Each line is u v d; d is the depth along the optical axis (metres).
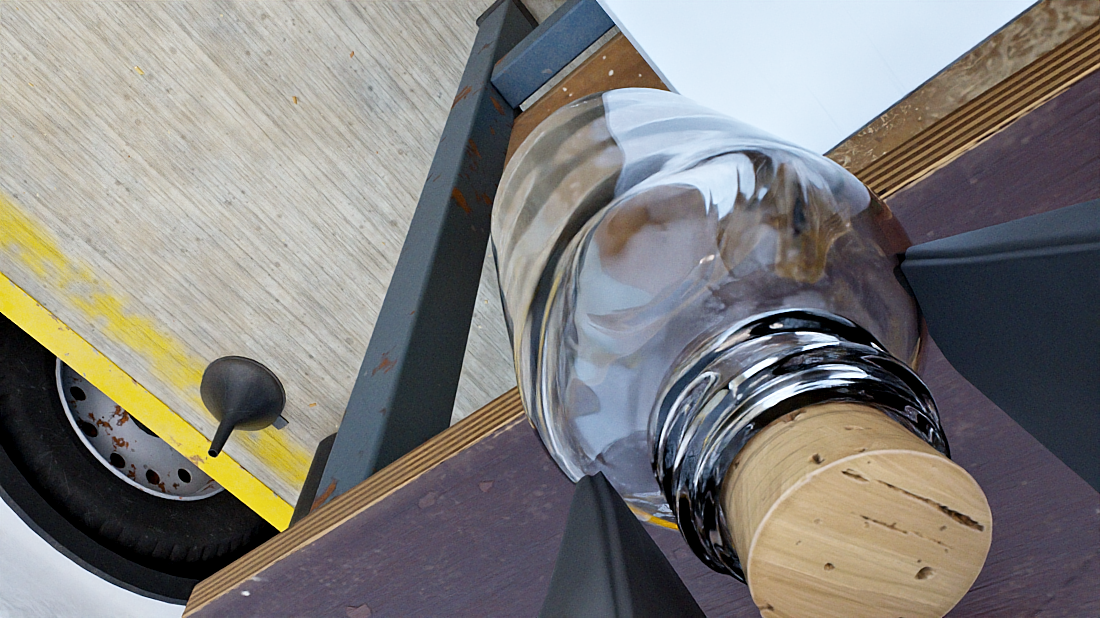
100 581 1.460
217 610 0.355
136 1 0.984
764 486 0.058
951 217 0.210
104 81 1.049
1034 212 0.207
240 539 1.771
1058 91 0.190
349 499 0.318
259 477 1.446
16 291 1.267
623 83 0.716
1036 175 0.201
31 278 1.252
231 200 1.126
